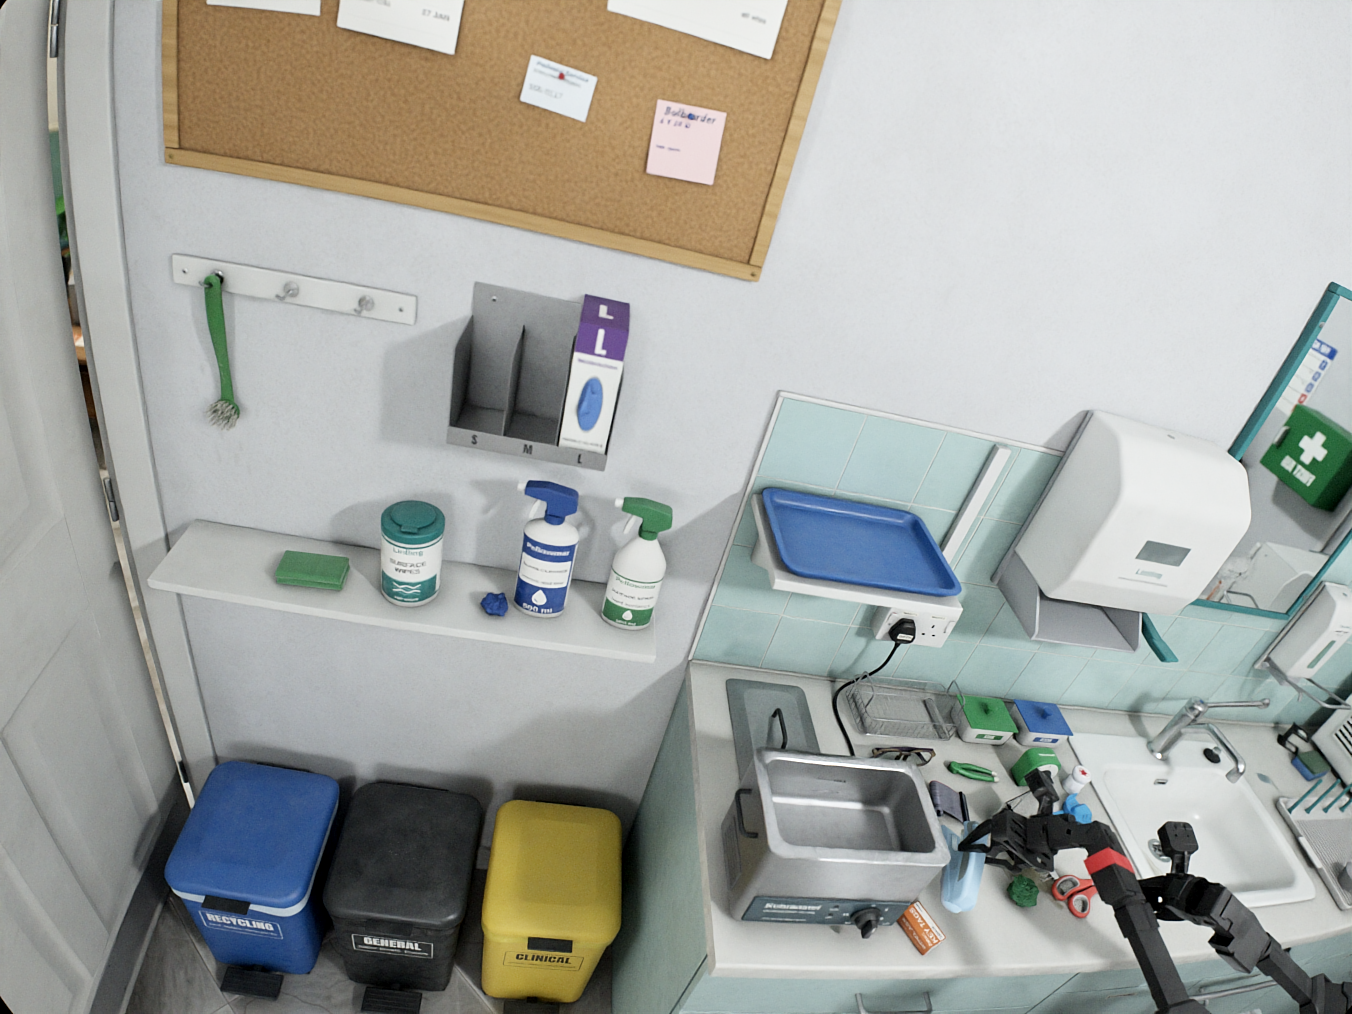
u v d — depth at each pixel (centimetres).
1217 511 110.5
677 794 138.3
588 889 145.9
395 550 111.1
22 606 96.8
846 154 95.1
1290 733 166.1
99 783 124.2
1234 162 96.4
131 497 116.8
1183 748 157.3
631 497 114.8
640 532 116.2
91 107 83.1
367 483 119.9
